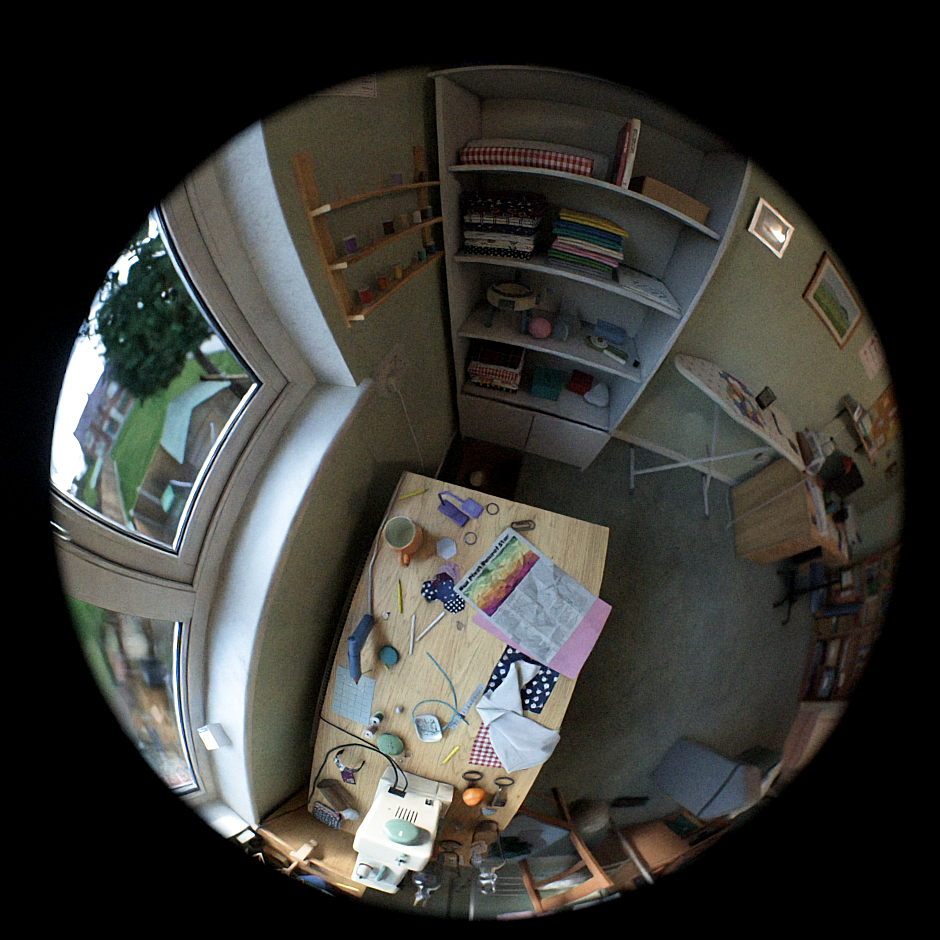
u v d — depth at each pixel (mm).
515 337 878
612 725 916
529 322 843
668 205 244
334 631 687
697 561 1275
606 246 458
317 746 373
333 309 374
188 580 282
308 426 509
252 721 275
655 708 924
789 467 840
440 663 506
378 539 616
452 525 637
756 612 1066
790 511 797
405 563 564
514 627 539
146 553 176
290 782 312
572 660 501
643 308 778
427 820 208
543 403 1174
